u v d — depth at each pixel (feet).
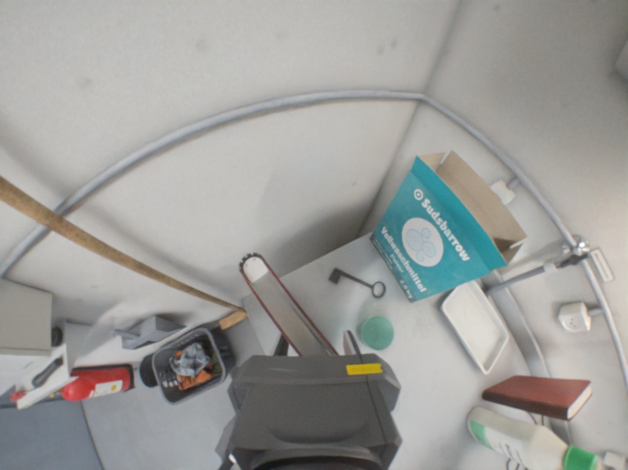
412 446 0.893
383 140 1.495
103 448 1.830
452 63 0.776
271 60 0.578
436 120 1.184
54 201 0.380
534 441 0.442
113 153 0.488
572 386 0.533
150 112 0.480
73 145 0.324
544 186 0.711
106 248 0.672
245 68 0.560
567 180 0.561
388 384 0.313
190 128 0.622
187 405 2.908
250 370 0.315
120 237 0.831
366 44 0.649
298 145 1.140
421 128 1.353
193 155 0.790
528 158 0.730
